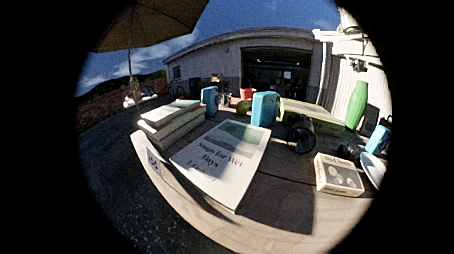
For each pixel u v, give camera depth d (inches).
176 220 17.21
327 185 3.59
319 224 2.14
